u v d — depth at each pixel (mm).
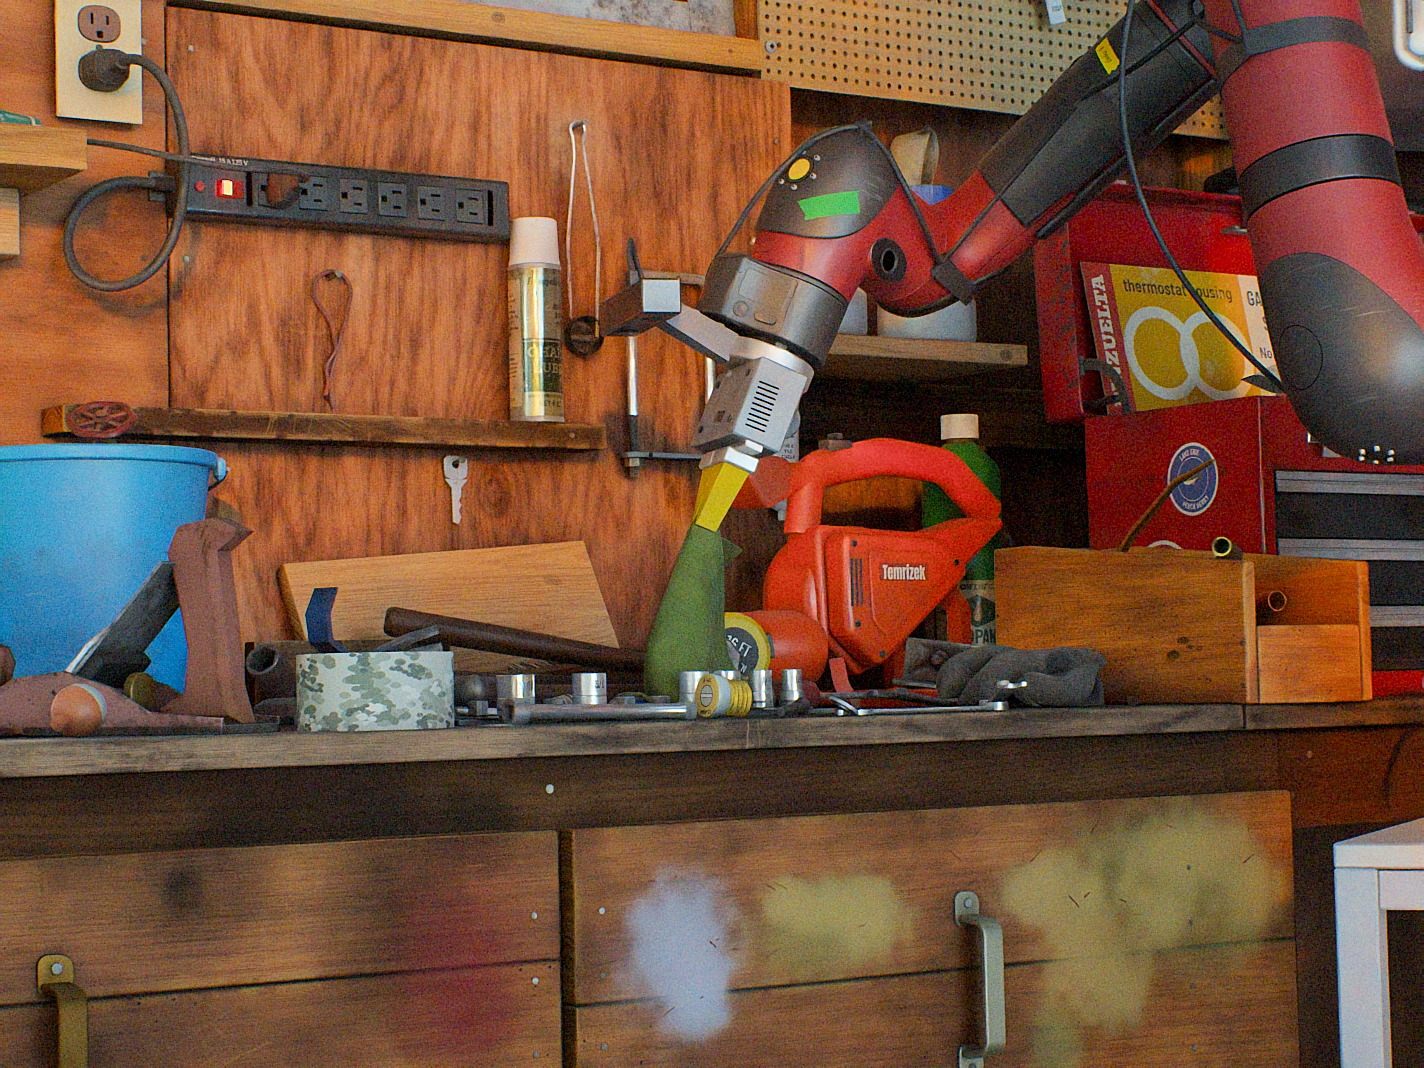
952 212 2211
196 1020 1608
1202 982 2039
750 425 2052
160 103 2252
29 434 2175
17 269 2178
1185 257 2660
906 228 2144
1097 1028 1982
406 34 2397
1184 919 2033
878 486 2752
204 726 1688
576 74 2471
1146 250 2633
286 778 1669
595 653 2200
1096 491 2479
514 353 2385
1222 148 2939
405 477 2354
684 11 2574
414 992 1686
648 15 2551
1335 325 1835
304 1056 1644
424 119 2384
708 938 1804
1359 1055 1768
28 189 2151
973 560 2576
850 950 1866
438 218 2349
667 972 1786
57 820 1590
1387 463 1873
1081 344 2573
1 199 2134
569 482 2443
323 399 2316
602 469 2462
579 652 2199
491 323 2409
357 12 2342
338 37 2343
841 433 2440
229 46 2288
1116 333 2578
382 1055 1672
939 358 2544
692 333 2089
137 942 1591
